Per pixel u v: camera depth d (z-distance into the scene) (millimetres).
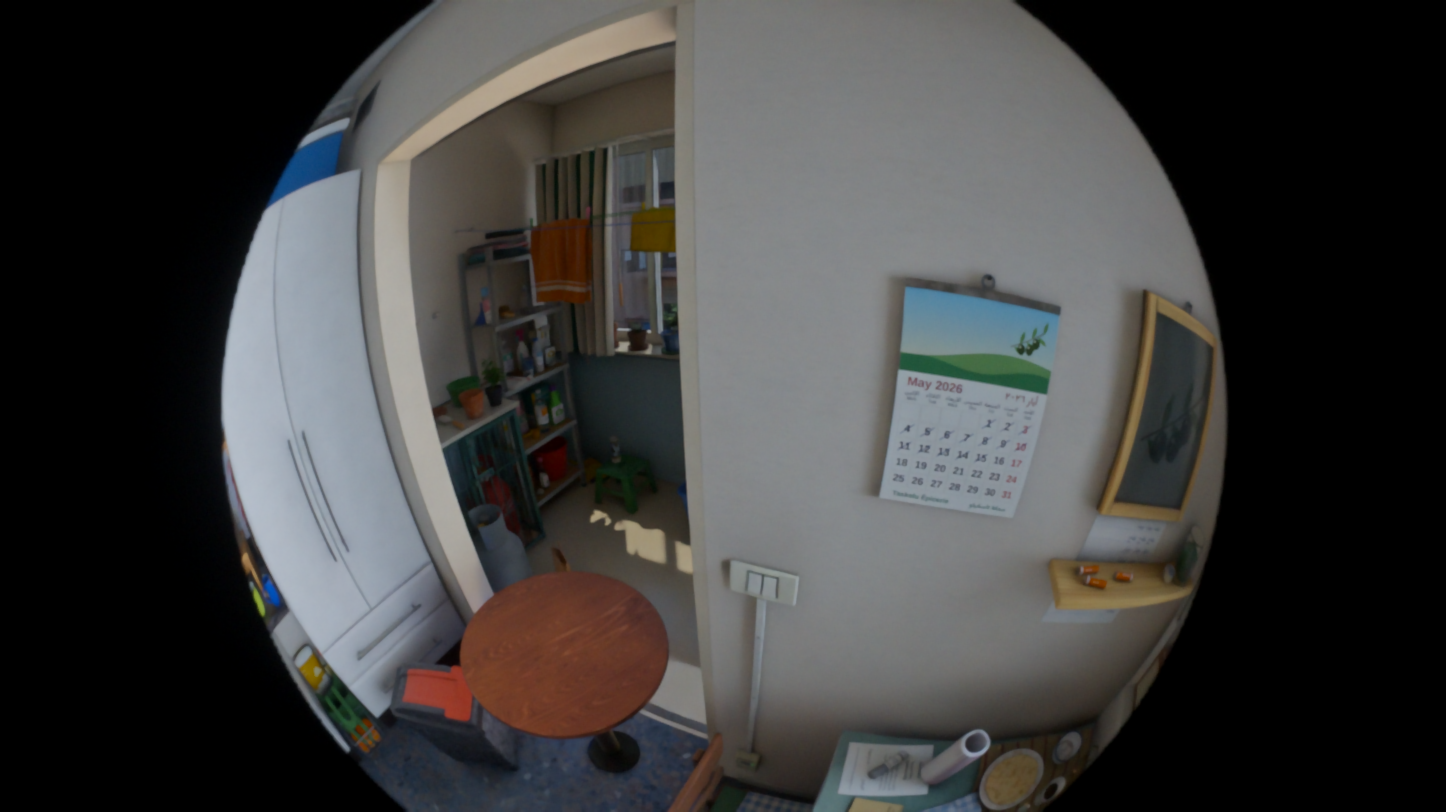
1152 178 231
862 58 382
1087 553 482
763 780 1154
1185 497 341
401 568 1294
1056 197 355
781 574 716
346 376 1030
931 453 540
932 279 470
